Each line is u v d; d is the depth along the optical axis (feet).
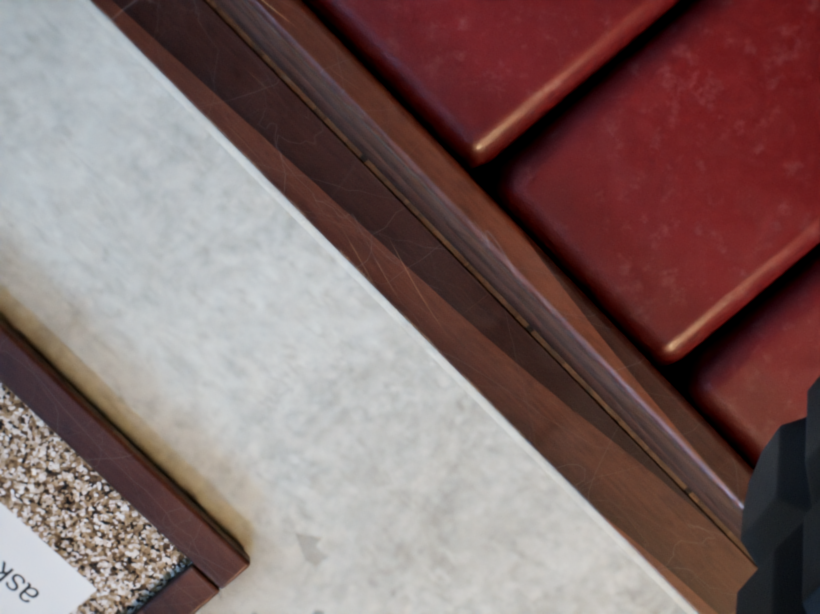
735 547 2.753
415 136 2.223
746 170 2.353
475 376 2.664
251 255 2.604
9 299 2.555
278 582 2.654
